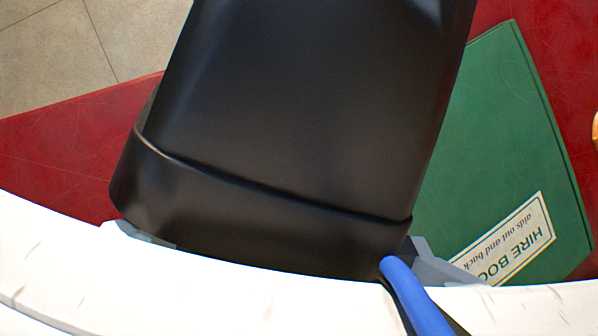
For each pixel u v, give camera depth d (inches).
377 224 4.56
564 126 17.27
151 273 3.25
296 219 4.39
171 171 4.18
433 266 4.81
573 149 17.18
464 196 14.63
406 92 4.70
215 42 4.39
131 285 3.00
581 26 18.58
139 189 4.21
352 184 4.62
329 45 4.55
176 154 4.29
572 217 15.61
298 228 4.39
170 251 3.70
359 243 4.51
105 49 44.92
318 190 4.56
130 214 4.18
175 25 47.37
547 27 18.00
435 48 4.75
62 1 44.66
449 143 14.90
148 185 4.18
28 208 3.55
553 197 15.55
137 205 4.18
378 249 4.57
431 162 14.60
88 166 12.61
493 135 15.39
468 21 5.23
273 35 4.45
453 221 14.34
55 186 12.16
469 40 16.84
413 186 4.83
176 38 47.12
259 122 4.44
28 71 42.16
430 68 4.75
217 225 4.23
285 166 4.49
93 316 2.49
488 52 16.02
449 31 4.78
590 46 18.51
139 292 2.95
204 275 3.43
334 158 4.58
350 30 4.58
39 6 43.85
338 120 4.58
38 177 12.07
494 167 15.15
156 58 46.15
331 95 4.56
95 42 44.79
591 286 3.71
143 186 4.20
